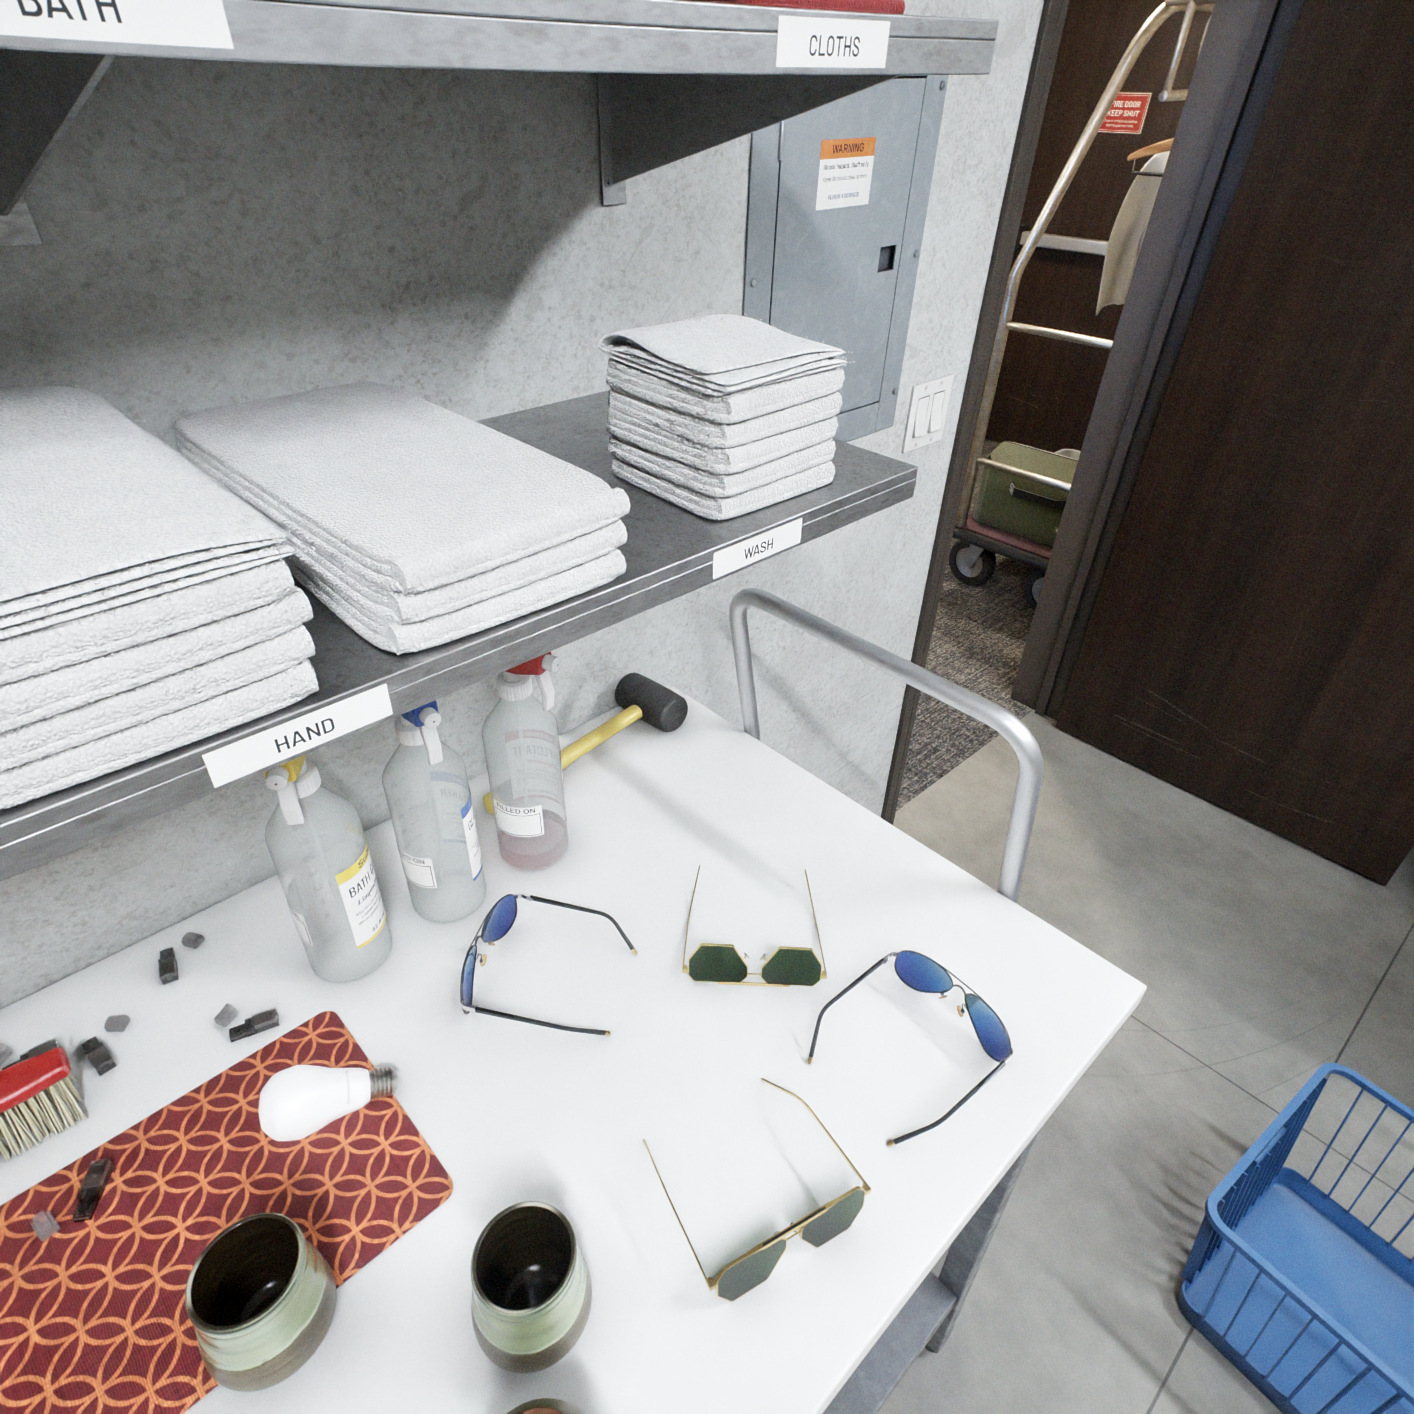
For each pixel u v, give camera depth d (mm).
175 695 485
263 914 984
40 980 922
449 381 932
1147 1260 1576
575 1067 841
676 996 906
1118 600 2507
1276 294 1984
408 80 788
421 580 554
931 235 1366
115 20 352
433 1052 851
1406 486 1950
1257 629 2273
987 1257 1569
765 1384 647
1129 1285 1543
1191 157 2044
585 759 1213
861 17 594
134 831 917
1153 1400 1417
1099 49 3971
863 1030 879
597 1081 829
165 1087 821
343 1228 724
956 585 3610
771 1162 773
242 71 709
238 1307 665
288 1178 755
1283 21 1856
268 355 805
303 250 788
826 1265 709
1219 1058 1896
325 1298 642
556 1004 896
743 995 909
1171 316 2176
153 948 945
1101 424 2403
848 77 723
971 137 1330
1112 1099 1813
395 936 962
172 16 362
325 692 548
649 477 812
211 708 503
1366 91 1770
